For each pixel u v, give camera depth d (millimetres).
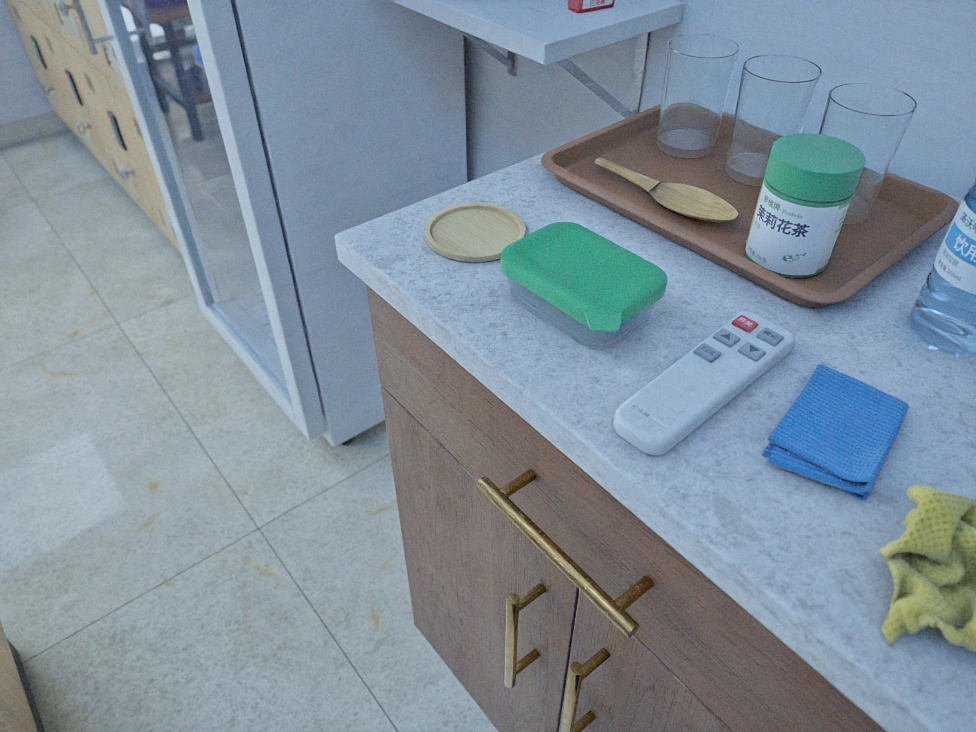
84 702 1155
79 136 2342
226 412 1626
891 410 484
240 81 973
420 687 1169
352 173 1161
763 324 548
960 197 713
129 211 2274
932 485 455
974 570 398
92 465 1516
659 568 517
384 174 1201
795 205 571
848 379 505
